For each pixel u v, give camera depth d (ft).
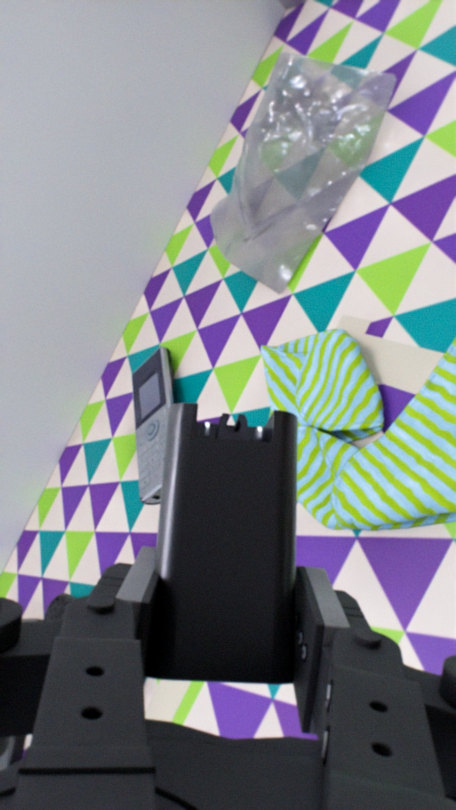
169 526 0.428
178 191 2.112
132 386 1.827
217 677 0.398
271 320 1.536
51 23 1.751
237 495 0.438
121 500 1.758
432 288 1.186
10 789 0.203
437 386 1.084
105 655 0.263
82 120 1.875
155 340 1.958
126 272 2.098
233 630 0.408
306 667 0.388
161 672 0.396
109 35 1.844
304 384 1.287
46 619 1.700
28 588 1.990
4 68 1.722
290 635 0.417
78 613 0.338
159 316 1.998
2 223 1.839
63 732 0.208
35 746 0.190
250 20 2.068
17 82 1.750
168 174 2.074
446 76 1.379
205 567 0.419
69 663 0.253
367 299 1.308
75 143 1.884
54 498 2.088
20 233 1.875
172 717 1.288
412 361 1.156
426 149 1.341
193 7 1.953
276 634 0.411
